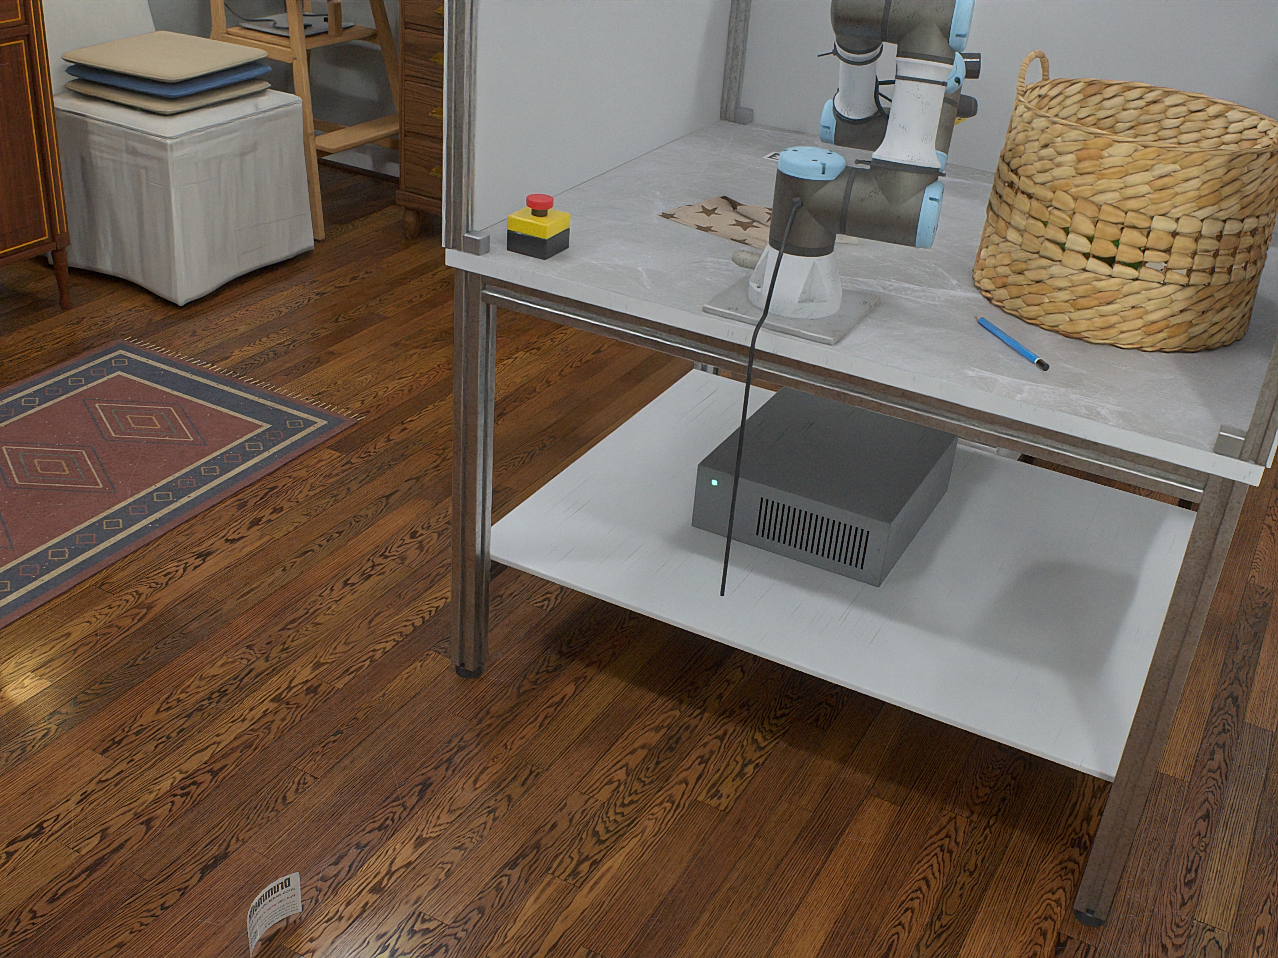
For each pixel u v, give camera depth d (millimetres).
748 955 1905
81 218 3741
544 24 2101
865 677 2093
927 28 1729
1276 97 2336
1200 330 1885
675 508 2493
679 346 1926
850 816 2166
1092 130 1804
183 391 3254
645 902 1977
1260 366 1877
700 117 2711
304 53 4060
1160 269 2064
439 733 2264
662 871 2032
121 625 2450
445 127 1948
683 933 1931
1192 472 1660
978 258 2060
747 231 2196
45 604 2486
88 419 3098
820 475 2380
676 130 2630
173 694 2296
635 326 1959
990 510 2575
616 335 1967
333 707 2301
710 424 2797
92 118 3572
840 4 1750
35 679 2300
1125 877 2090
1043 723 2026
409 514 2858
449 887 1972
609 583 2264
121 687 2301
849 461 2434
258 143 3755
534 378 3474
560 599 2630
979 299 2015
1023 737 1994
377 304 3813
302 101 4094
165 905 1900
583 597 2642
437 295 3902
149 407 3171
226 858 1986
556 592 2649
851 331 1870
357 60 4666
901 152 1771
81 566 2592
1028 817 2193
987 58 2534
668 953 1897
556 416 3299
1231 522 1662
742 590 2276
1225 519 1664
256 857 1992
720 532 2418
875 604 2269
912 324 1909
